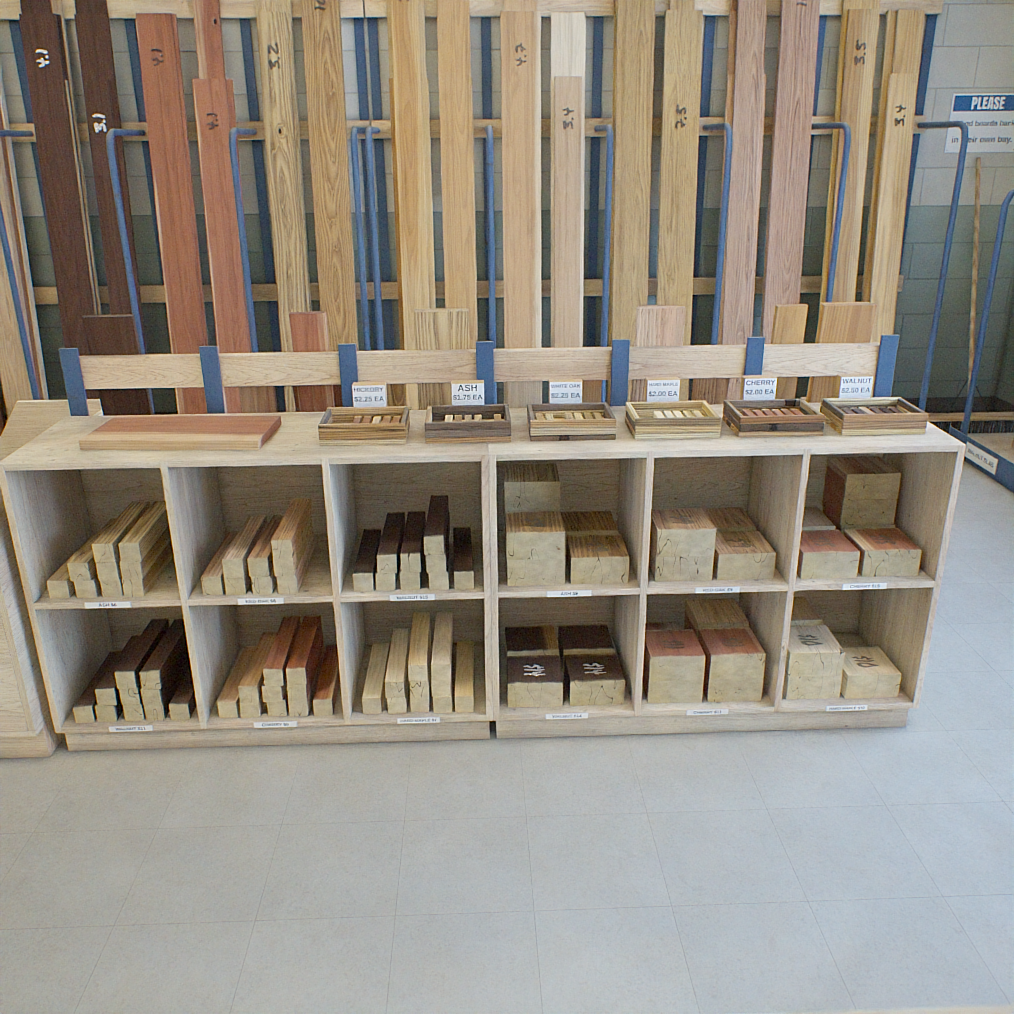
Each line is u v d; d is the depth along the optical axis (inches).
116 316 102.39
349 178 199.38
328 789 95.49
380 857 86.34
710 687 102.21
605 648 108.09
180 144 188.45
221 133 188.17
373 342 211.96
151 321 208.90
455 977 73.86
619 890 82.27
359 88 192.53
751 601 109.53
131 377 103.82
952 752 100.28
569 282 198.71
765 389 100.91
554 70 189.50
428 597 95.31
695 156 190.77
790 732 103.93
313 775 97.62
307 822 90.88
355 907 80.72
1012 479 173.45
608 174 179.47
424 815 91.67
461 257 196.56
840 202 182.95
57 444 94.17
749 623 110.53
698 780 96.29
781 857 85.87
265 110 186.28
